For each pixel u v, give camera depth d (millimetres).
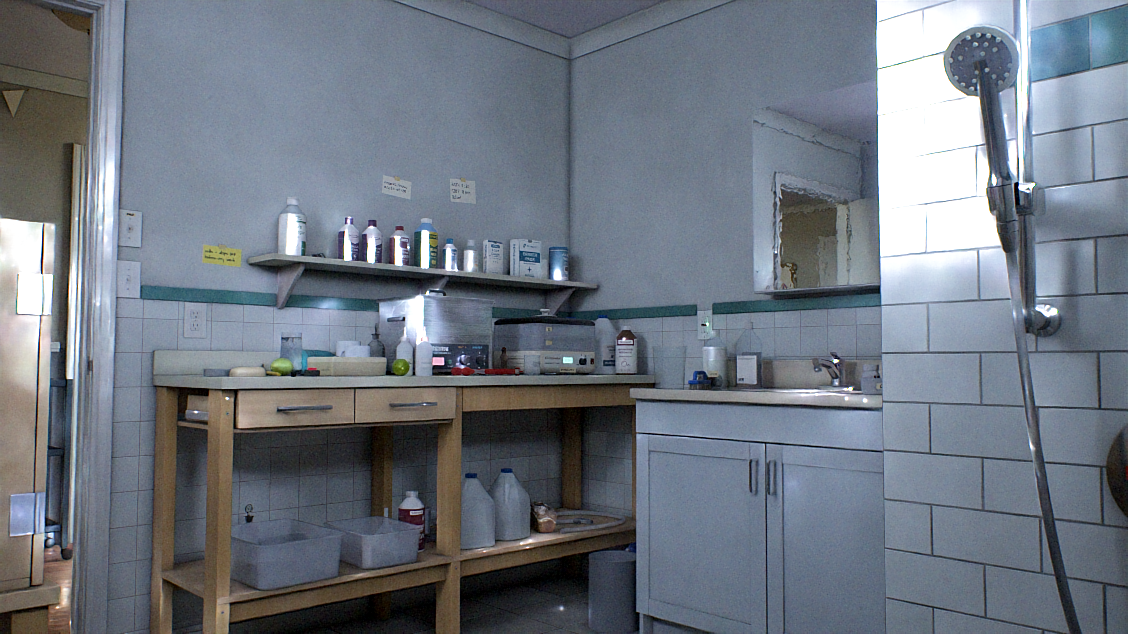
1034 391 1222
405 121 3475
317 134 3212
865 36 3027
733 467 2740
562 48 4062
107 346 2688
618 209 3851
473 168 3700
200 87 2925
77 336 4648
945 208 1322
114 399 2710
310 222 3181
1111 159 1164
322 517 3173
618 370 3587
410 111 3493
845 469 2459
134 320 2758
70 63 4403
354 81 3324
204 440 2894
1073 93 1200
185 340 2863
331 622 3168
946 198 1322
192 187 2896
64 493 4213
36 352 1091
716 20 3498
